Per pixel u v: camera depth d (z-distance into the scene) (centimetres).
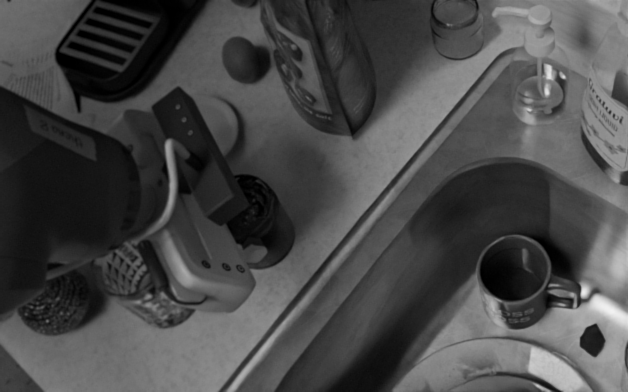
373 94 84.7
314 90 76.6
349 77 77.5
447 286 94.9
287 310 73.8
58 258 53.8
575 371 88.6
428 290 91.8
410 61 88.4
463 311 94.8
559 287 87.3
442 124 83.7
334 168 81.9
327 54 70.8
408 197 79.9
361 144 83.2
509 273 96.5
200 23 92.0
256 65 85.6
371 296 79.0
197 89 87.2
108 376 71.0
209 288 60.2
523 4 86.5
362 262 76.5
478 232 93.5
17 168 46.6
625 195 79.6
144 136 67.1
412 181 80.8
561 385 88.6
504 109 84.9
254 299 74.9
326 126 82.5
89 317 74.0
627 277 89.1
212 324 73.7
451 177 81.4
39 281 49.0
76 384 70.5
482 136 83.3
